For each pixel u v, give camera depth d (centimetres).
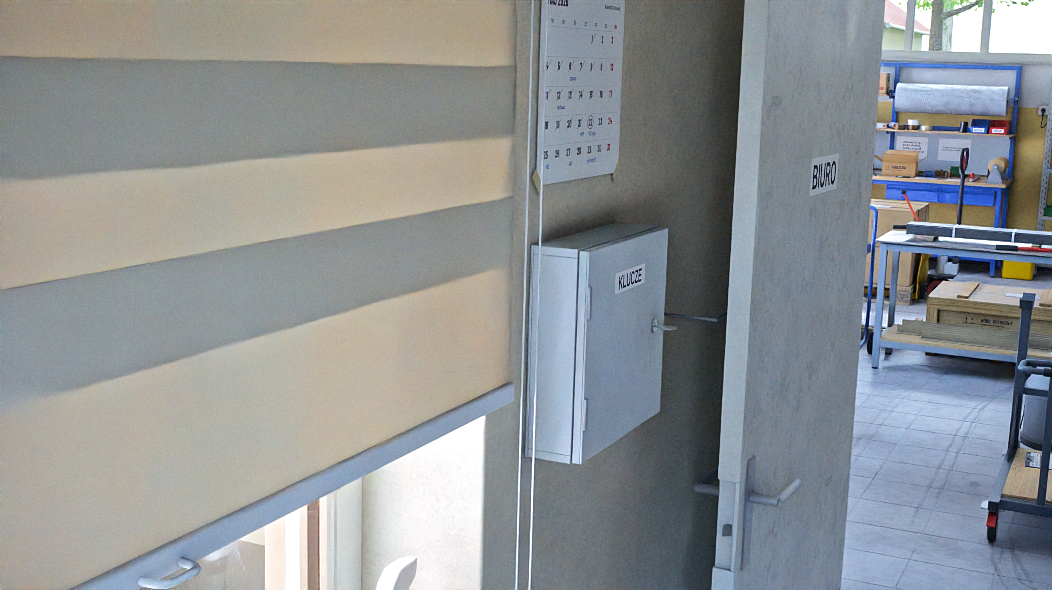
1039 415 606.7
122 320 102.1
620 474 216.8
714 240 252.2
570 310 173.5
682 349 240.7
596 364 177.7
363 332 134.9
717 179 249.9
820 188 244.4
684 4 222.1
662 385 232.2
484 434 168.4
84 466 99.9
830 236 255.4
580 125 185.5
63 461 97.8
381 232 136.2
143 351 104.7
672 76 220.2
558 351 175.2
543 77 172.5
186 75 106.2
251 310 117.2
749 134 208.3
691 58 228.4
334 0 124.5
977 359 821.8
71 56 94.8
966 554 486.4
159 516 108.5
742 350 214.2
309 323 125.8
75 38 95.0
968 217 1232.2
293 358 123.9
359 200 131.9
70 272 96.7
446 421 152.1
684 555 255.5
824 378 263.6
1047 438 481.5
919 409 695.3
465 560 172.4
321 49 123.4
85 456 99.9
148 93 102.4
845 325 275.4
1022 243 777.1
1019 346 551.5
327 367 129.4
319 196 125.4
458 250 152.2
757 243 212.2
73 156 95.8
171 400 108.4
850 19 251.4
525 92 168.8
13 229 91.3
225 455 115.9
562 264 173.0
